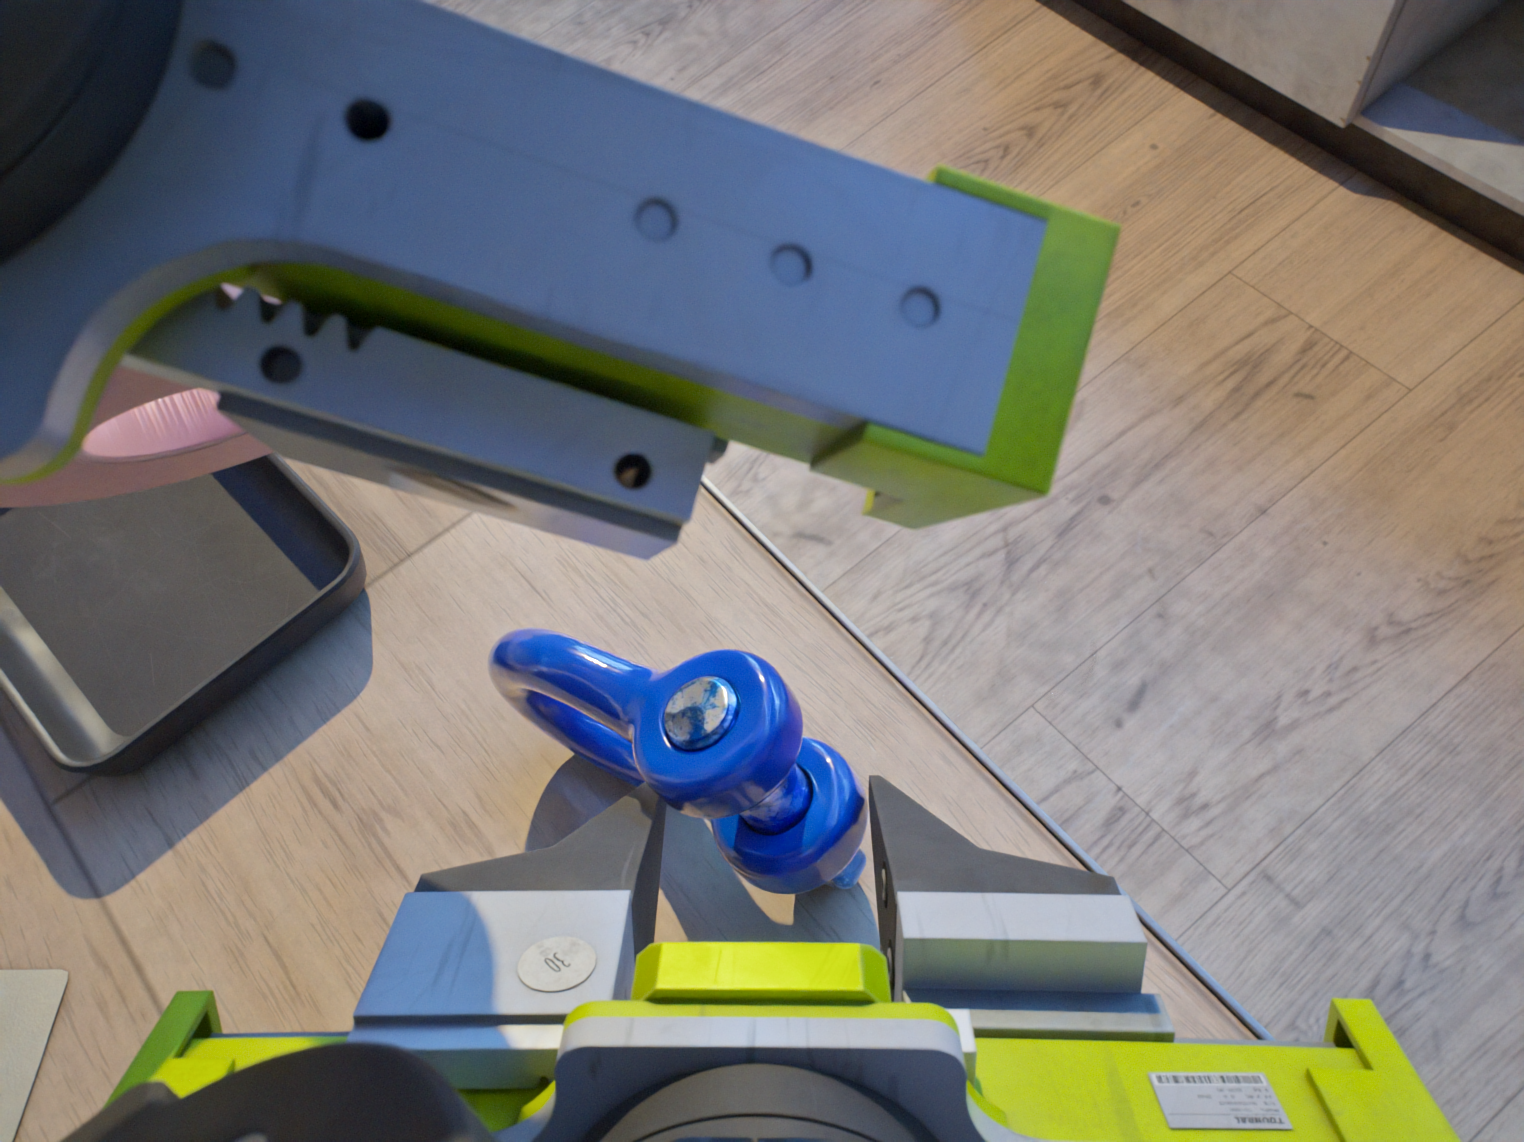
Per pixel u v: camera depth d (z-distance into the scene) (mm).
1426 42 1449
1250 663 1273
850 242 91
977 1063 189
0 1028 303
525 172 87
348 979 298
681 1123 158
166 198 83
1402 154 1492
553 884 214
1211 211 1553
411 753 324
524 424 97
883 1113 163
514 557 349
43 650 348
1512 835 1168
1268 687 1259
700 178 89
